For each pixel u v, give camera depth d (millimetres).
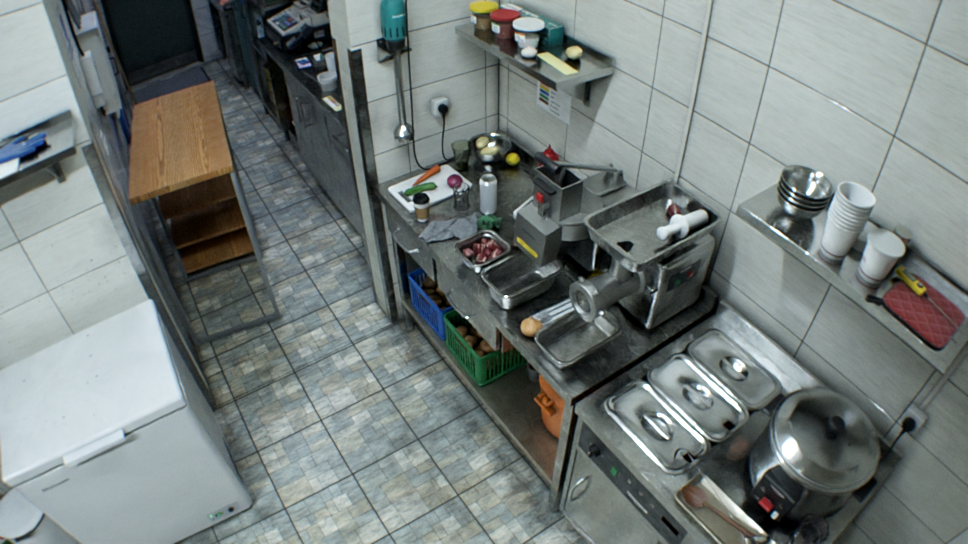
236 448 2625
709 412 1735
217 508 2250
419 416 2783
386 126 2464
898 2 1100
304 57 3573
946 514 1445
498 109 2763
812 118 1450
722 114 1712
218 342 3087
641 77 1931
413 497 2483
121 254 2057
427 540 2342
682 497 1536
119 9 4994
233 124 4793
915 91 1160
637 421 1720
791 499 1358
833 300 1615
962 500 1383
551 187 1837
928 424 1433
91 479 1763
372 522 2394
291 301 3312
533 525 2393
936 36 1058
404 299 2987
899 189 1301
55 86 1569
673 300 1908
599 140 2253
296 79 3359
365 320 3215
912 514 1563
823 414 1419
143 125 2869
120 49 5241
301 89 3420
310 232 3746
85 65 2102
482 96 2660
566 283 2131
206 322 3189
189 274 3469
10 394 1771
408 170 2670
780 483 1392
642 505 1702
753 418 1712
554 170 1761
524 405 2552
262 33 4210
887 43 1171
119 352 1940
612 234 1780
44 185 1718
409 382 2924
